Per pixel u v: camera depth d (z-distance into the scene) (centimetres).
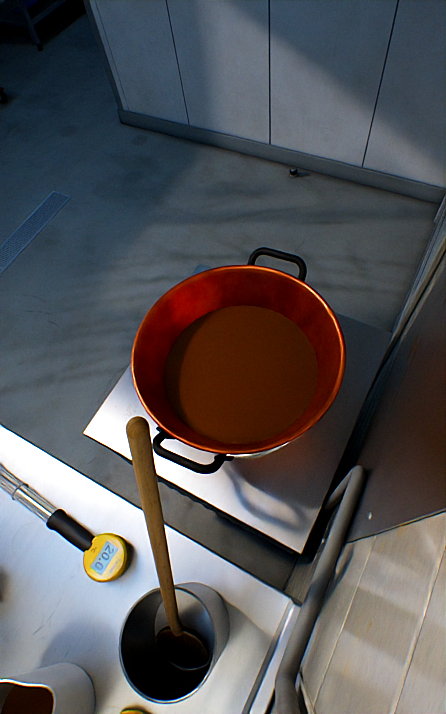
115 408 88.7
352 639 25.1
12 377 180.1
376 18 150.2
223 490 78.5
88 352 181.8
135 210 220.0
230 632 56.0
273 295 84.5
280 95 193.7
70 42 315.1
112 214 220.4
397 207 201.8
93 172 238.5
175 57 203.1
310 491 76.8
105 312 190.9
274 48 177.0
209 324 87.2
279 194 214.1
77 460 159.7
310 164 216.4
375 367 86.7
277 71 184.8
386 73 164.1
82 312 192.3
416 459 28.4
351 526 44.6
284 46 174.3
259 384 79.8
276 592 57.7
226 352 83.7
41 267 208.3
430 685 13.3
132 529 63.6
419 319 70.3
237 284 85.0
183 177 228.1
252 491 77.9
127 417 87.4
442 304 49.3
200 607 57.3
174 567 60.5
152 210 218.6
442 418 26.2
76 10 340.8
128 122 254.0
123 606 58.8
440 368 33.8
